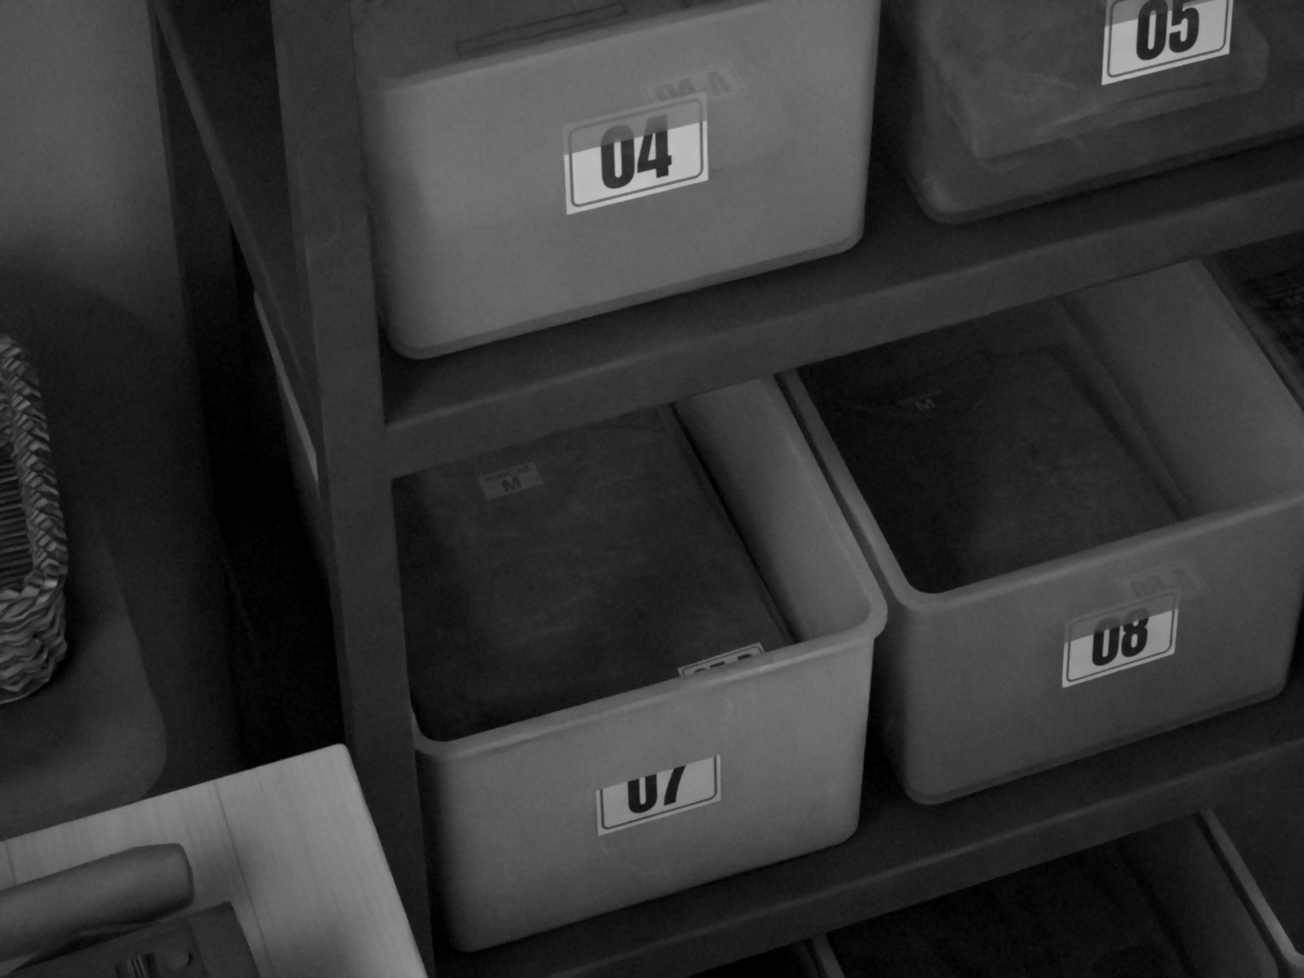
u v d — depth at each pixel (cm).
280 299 166.0
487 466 206.8
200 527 216.6
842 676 182.0
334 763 141.7
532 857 182.2
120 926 129.6
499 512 203.4
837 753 185.5
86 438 209.6
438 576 198.8
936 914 227.6
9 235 199.4
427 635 195.2
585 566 199.9
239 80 178.7
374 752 170.6
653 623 196.3
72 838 139.0
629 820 182.9
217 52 180.5
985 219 169.0
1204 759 194.4
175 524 215.8
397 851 175.0
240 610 207.6
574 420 163.1
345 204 151.5
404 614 196.7
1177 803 194.4
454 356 162.7
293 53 146.2
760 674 179.8
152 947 126.9
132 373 208.1
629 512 202.9
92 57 194.7
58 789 163.5
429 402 160.4
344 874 137.4
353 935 135.1
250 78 178.8
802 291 165.5
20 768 164.5
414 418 159.8
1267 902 235.1
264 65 179.5
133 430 210.5
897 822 191.6
